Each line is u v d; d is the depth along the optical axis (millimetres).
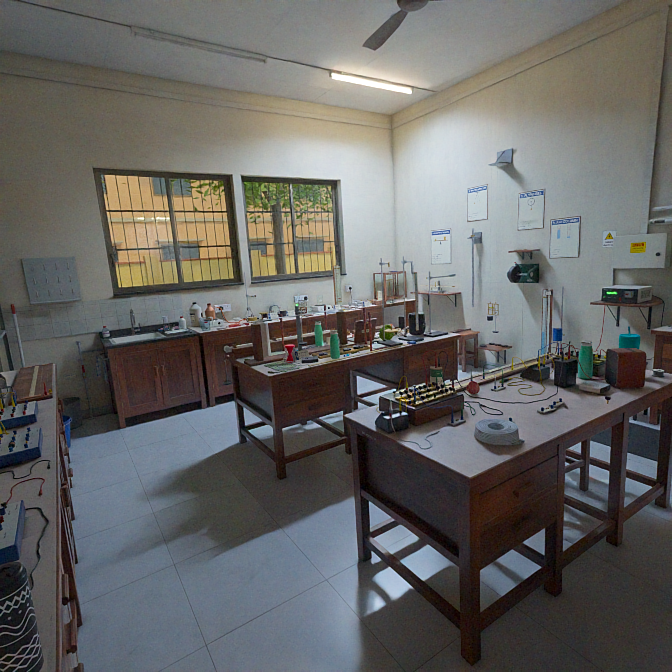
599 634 1784
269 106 5404
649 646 1726
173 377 4567
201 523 2683
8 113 4072
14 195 4163
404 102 5935
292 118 5589
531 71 4596
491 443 1729
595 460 2873
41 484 1543
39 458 1768
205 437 3994
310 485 3039
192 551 2430
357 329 3811
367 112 6198
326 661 1730
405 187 6409
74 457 3758
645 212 3902
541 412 2020
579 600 1951
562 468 1873
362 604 1992
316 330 3823
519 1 3698
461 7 3718
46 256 4352
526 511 1762
